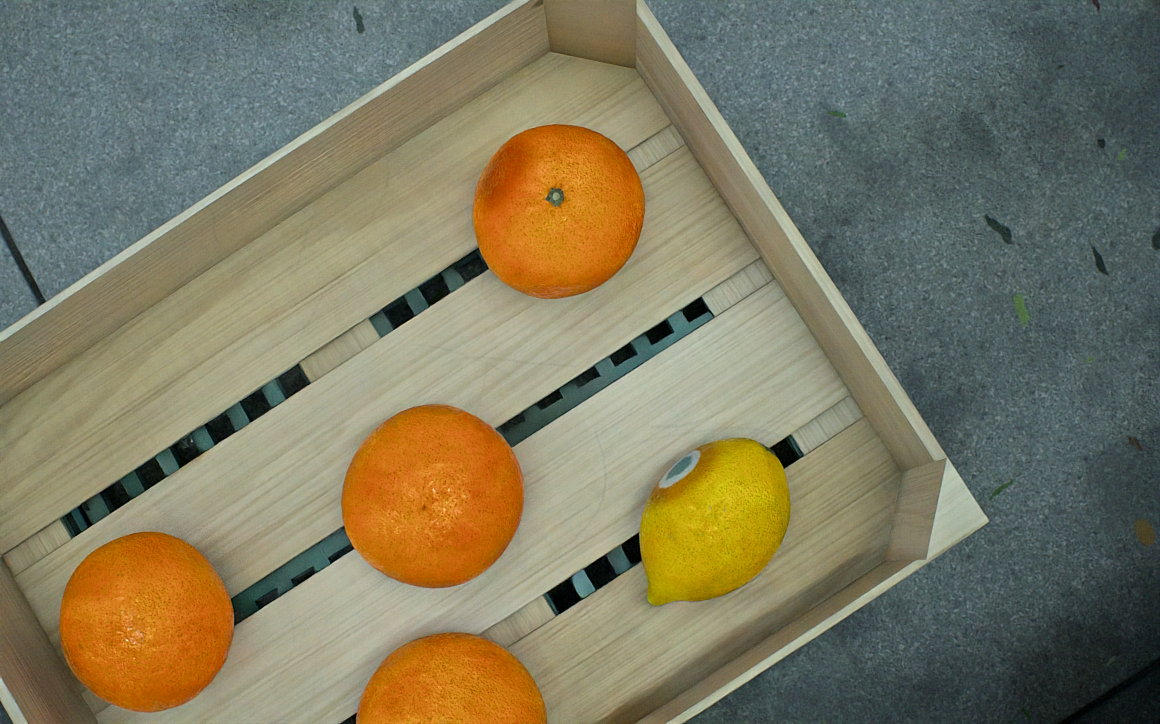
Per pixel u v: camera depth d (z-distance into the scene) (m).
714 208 0.863
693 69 1.114
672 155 0.866
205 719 0.845
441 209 0.868
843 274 1.096
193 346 0.865
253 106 1.121
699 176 0.865
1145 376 1.083
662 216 0.863
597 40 0.837
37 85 1.128
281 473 0.856
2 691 0.757
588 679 0.841
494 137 0.870
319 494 0.855
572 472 0.851
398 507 0.775
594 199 0.789
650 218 0.863
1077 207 1.096
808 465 0.848
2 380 0.826
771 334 0.855
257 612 0.850
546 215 0.787
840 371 0.841
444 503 0.774
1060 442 1.080
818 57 1.112
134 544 0.797
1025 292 1.091
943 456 0.755
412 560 0.781
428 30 1.122
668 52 0.778
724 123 0.774
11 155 1.124
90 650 0.778
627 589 0.845
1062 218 1.095
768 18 1.115
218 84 1.124
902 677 1.068
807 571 0.842
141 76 1.126
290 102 1.121
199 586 0.794
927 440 0.756
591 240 0.793
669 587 0.802
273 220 0.857
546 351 0.858
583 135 0.806
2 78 1.130
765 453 0.805
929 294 1.093
